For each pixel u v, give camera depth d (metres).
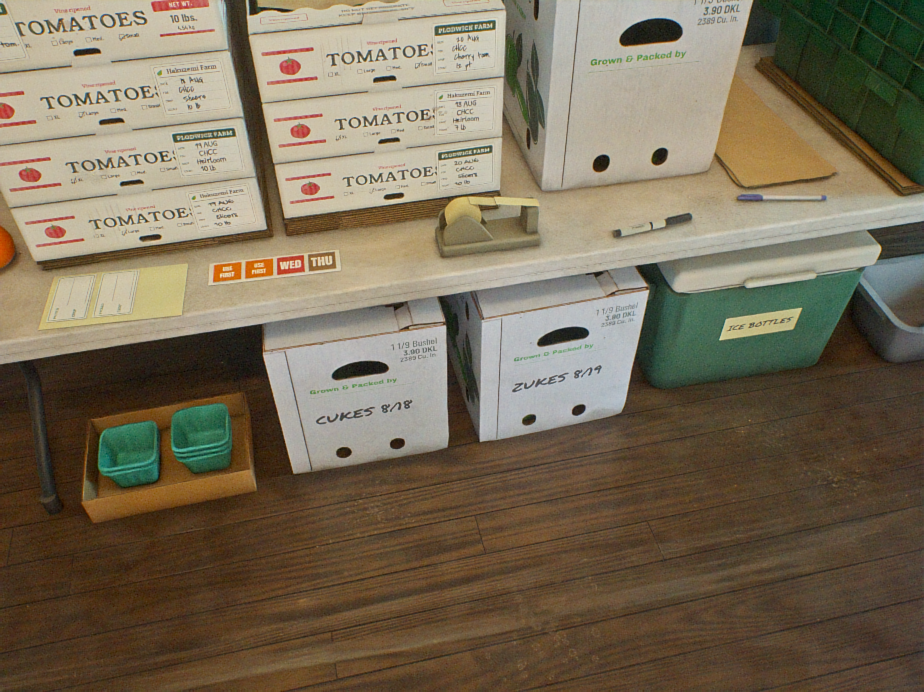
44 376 1.765
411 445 1.585
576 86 1.257
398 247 1.285
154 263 1.262
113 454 1.556
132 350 1.819
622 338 1.509
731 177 1.416
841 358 1.785
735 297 1.548
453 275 1.243
